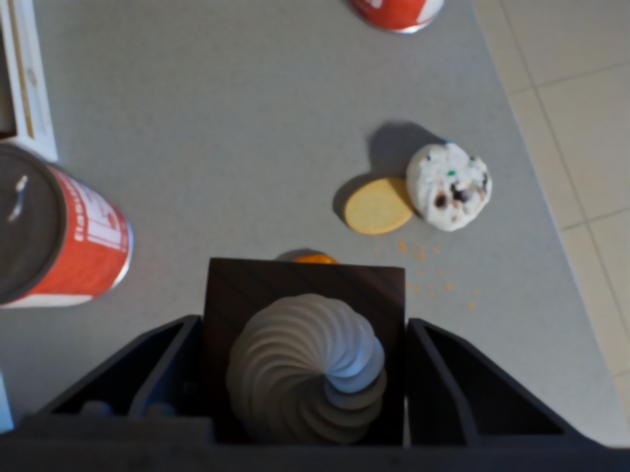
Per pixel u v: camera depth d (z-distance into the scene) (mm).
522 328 390
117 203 383
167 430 53
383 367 106
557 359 388
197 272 379
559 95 1418
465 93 419
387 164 404
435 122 413
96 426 53
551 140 1394
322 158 401
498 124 417
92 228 300
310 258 380
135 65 402
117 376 99
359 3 407
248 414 97
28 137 341
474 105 418
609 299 1331
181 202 387
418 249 394
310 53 415
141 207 384
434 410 91
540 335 390
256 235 387
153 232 381
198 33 410
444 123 413
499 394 97
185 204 387
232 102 403
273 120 403
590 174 1386
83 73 398
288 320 97
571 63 1438
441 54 423
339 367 89
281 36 415
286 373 90
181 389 100
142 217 383
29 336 363
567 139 1398
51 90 394
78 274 299
